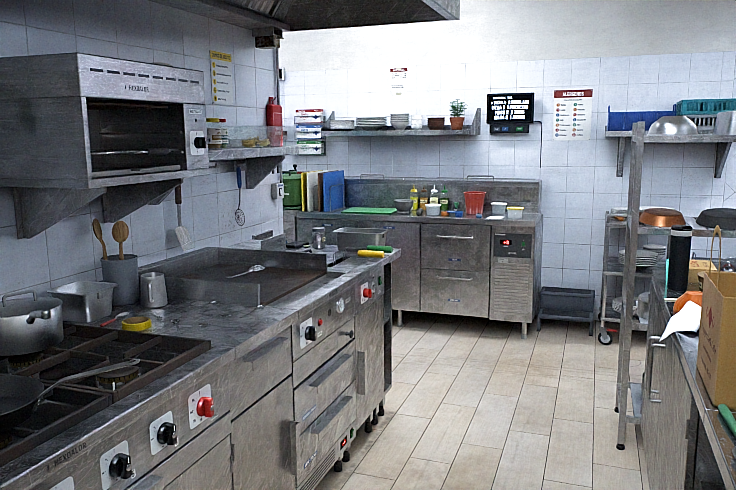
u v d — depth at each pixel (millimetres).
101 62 1759
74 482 1267
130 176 1891
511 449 3017
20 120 1780
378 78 5328
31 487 1169
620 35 4660
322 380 2364
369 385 2972
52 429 1258
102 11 2264
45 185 1789
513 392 3676
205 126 2238
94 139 2218
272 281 2554
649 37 4598
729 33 4428
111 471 1348
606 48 4705
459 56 5074
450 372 3991
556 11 4779
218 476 1775
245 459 1912
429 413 3412
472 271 4569
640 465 2863
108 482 1358
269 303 2264
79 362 1956
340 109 5487
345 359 2581
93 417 1338
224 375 1772
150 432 1481
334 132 5219
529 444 3063
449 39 5078
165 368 1585
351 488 2699
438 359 4221
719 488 1555
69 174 1753
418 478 2772
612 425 3252
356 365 2791
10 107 1785
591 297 4815
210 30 2890
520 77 4944
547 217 5051
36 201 1940
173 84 2059
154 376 1547
